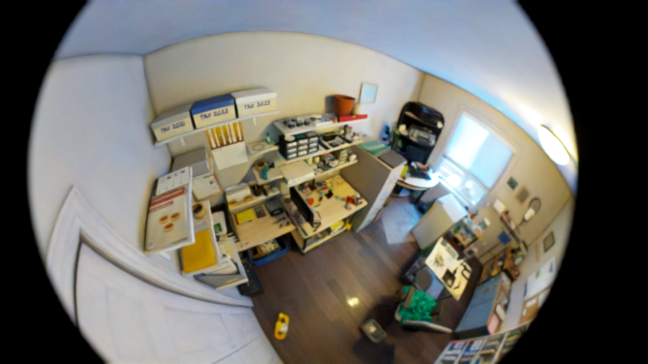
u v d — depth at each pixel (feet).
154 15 0.461
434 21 0.650
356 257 6.475
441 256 3.950
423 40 1.350
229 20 1.429
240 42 2.437
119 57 0.723
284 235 7.354
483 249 4.545
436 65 2.728
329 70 3.907
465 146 5.528
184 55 1.989
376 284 5.343
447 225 4.904
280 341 3.498
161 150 2.504
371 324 3.755
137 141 1.553
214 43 2.175
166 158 2.718
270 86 3.462
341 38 3.150
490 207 4.361
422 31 1.042
